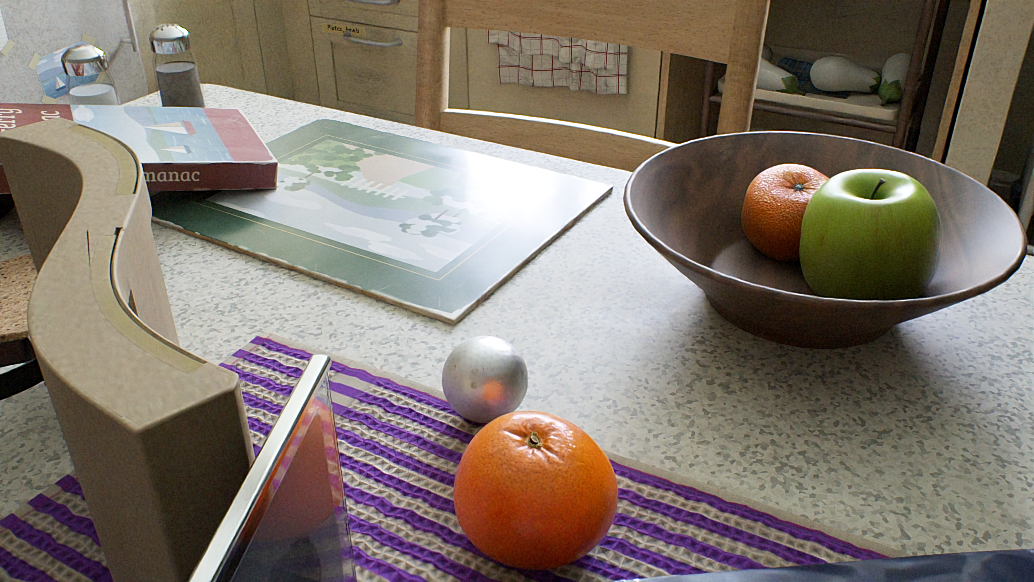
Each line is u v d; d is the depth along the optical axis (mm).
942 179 563
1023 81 2166
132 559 287
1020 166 2255
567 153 1064
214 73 2270
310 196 670
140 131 680
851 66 1936
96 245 326
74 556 377
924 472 423
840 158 603
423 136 782
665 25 960
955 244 528
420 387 475
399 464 425
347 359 497
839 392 475
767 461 430
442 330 526
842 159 602
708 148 605
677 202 574
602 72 1989
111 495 273
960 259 514
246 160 663
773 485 416
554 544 344
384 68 2340
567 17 1009
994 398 470
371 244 606
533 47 2021
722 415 459
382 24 2270
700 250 566
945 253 529
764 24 907
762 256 575
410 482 414
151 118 709
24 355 488
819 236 491
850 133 2422
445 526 391
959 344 512
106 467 264
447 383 434
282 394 470
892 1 2225
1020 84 2172
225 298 557
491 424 371
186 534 263
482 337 441
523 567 353
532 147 1078
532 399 471
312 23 2378
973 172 1685
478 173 704
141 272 356
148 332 280
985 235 513
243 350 504
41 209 430
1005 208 517
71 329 280
